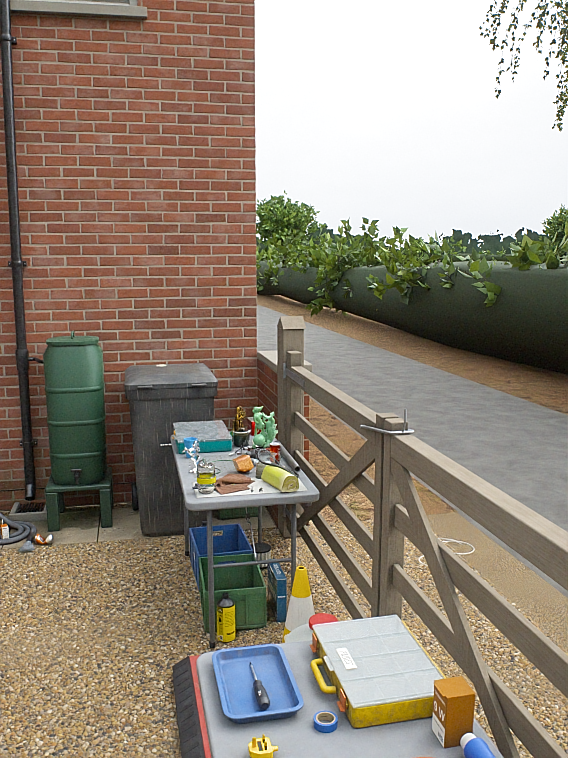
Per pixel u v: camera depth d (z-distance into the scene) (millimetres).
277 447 3443
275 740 1486
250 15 4738
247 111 4837
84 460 4539
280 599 3392
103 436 4621
